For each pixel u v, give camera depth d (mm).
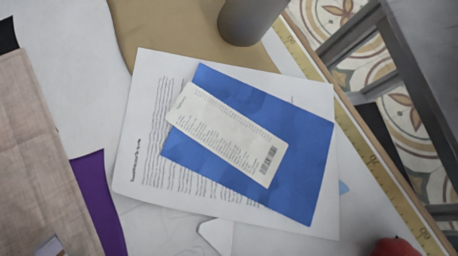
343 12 1727
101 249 530
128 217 549
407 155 1471
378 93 1336
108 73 639
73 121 603
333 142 607
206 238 539
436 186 1428
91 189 562
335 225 555
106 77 636
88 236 536
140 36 667
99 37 665
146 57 649
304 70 658
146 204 558
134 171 573
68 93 621
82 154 583
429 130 644
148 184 566
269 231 551
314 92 641
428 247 551
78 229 539
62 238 505
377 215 566
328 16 1714
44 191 557
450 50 659
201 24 685
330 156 596
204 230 543
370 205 572
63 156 579
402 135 1503
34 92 618
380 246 528
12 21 670
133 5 693
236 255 536
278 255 538
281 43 677
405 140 1495
